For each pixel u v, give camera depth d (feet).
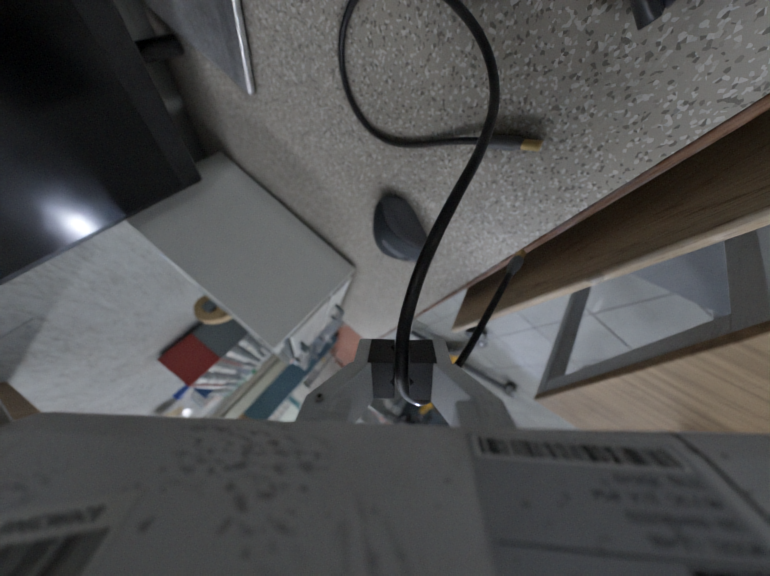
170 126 1.053
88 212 1.027
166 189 1.228
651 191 0.587
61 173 0.877
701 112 0.416
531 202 0.686
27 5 0.607
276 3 0.718
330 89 0.812
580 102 0.495
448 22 0.528
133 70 0.845
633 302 3.088
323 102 0.865
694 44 0.376
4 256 0.905
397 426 0.175
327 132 0.951
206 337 3.334
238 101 1.140
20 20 0.614
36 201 0.874
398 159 0.846
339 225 1.371
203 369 3.204
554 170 0.602
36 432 0.173
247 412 11.486
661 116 0.445
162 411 4.553
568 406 1.526
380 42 0.631
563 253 0.754
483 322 0.555
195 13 0.870
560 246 0.788
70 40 0.696
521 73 0.517
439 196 0.852
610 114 0.482
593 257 0.634
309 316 1.446
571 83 0.484
